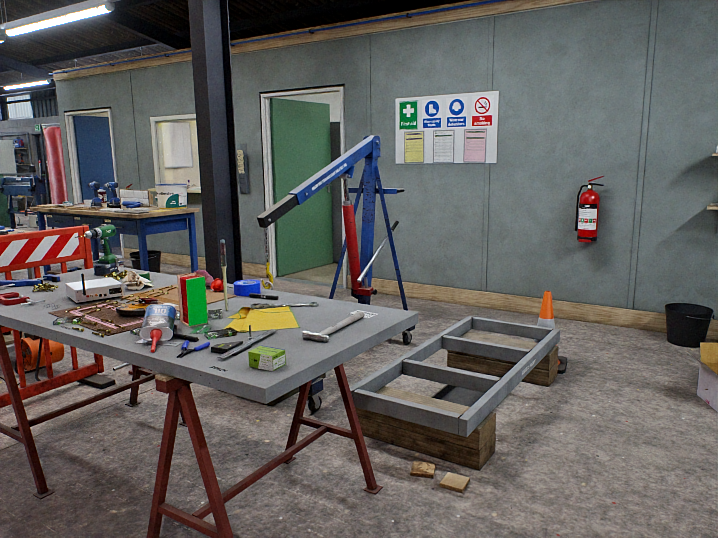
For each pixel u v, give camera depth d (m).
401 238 5.595
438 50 5.063
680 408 3.121
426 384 3.497
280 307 2.256
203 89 4.199
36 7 9.199
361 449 2.382
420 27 5.118
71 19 5.399
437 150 5.220
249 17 8.743
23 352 3.611
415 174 5.394
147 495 2.382
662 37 4.123
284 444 2.790
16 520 2.229
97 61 11.805
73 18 5.373
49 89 14.447
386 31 5.307
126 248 8.047
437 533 2.118
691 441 2.764
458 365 3.738
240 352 1.759
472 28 4.864
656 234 4.361
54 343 3.684
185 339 1.897
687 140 4.146
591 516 2.204
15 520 2.229
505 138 4.869
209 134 4.243
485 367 3.634
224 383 1.571
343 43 5.580
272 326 2.028
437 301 5.476
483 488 2.399
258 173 6.474
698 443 2.744
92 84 7.866
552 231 4.785
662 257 4.365
